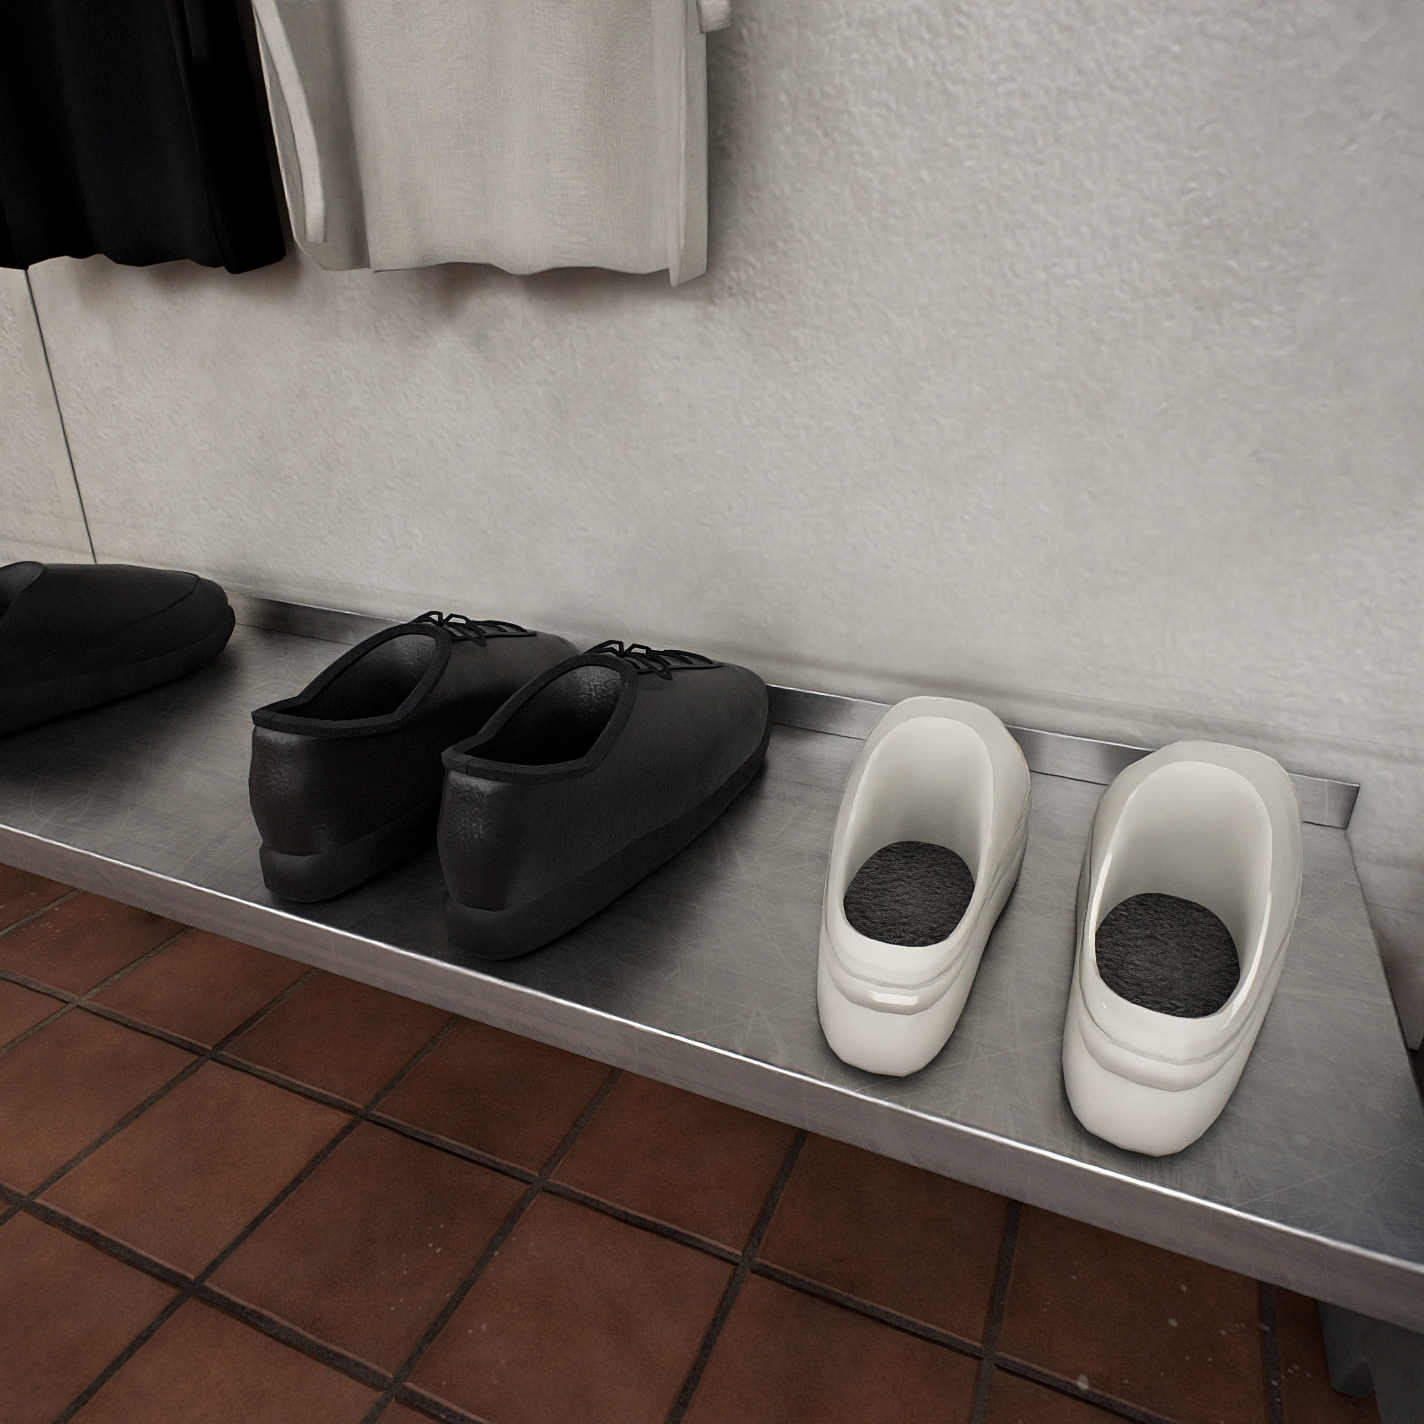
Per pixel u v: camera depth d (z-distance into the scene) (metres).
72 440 0.925
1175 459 0.576
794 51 0.576
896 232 0.590
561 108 0.593
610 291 0.671
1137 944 0.444
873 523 0.659
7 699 0.689
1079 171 0.543
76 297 0.859
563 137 0.600
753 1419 0.577
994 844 0.451
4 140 0.749
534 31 0.577
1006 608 0.645
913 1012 0.398
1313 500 0.557
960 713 0.530
